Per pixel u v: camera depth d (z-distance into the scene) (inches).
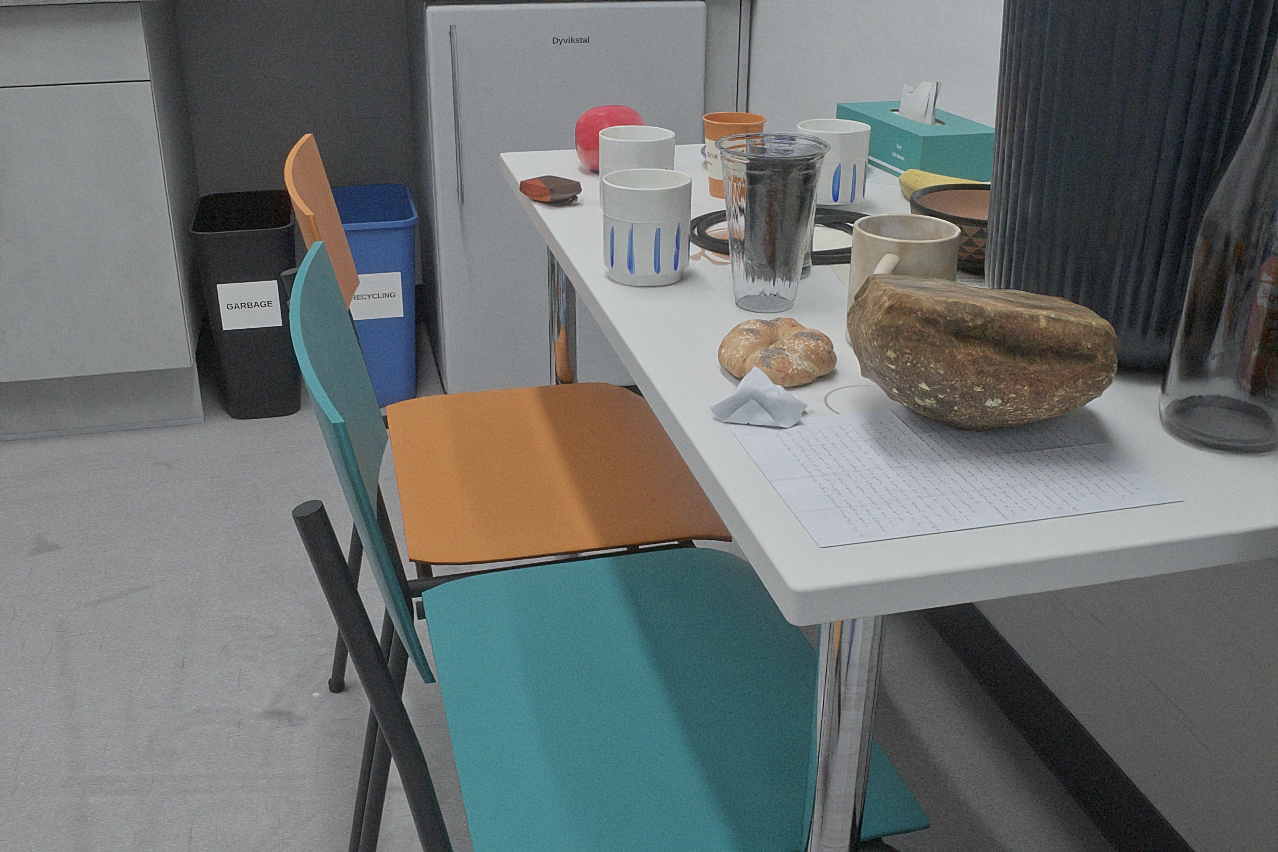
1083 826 60.17
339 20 111.84
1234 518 28.42
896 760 64.72
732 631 45.26
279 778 62.95
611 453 58.92
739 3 96.96
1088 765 60.26
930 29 69.53
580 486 55.83
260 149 114.78
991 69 63.56
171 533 85.87
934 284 32.04
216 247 96.24
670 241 42.92
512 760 38.52
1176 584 52.72
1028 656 65.53
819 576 26.00
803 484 29.78
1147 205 33.24
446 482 55.89
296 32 111.36
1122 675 57.23
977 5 64.24
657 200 42.11
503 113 94.49
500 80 93.42
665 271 43.29
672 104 97.40
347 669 71.64
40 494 90.92
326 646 73.71
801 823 35.78
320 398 28.41
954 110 67.80
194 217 99.65
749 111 100.89
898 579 26.08
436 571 81.69
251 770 63.47
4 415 98.60
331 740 65.78
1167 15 31.06
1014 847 58.88
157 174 91.60
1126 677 56.92
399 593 28.61
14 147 88.35
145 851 58.02
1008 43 35.52
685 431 32.75
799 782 37.61
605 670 43.17
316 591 79.27
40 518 87.58
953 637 73.45
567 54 93.83
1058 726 62.71
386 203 110.69
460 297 99.67
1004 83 36.23
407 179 119.28
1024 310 29.42
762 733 39.96
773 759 38.71
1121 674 57.30
